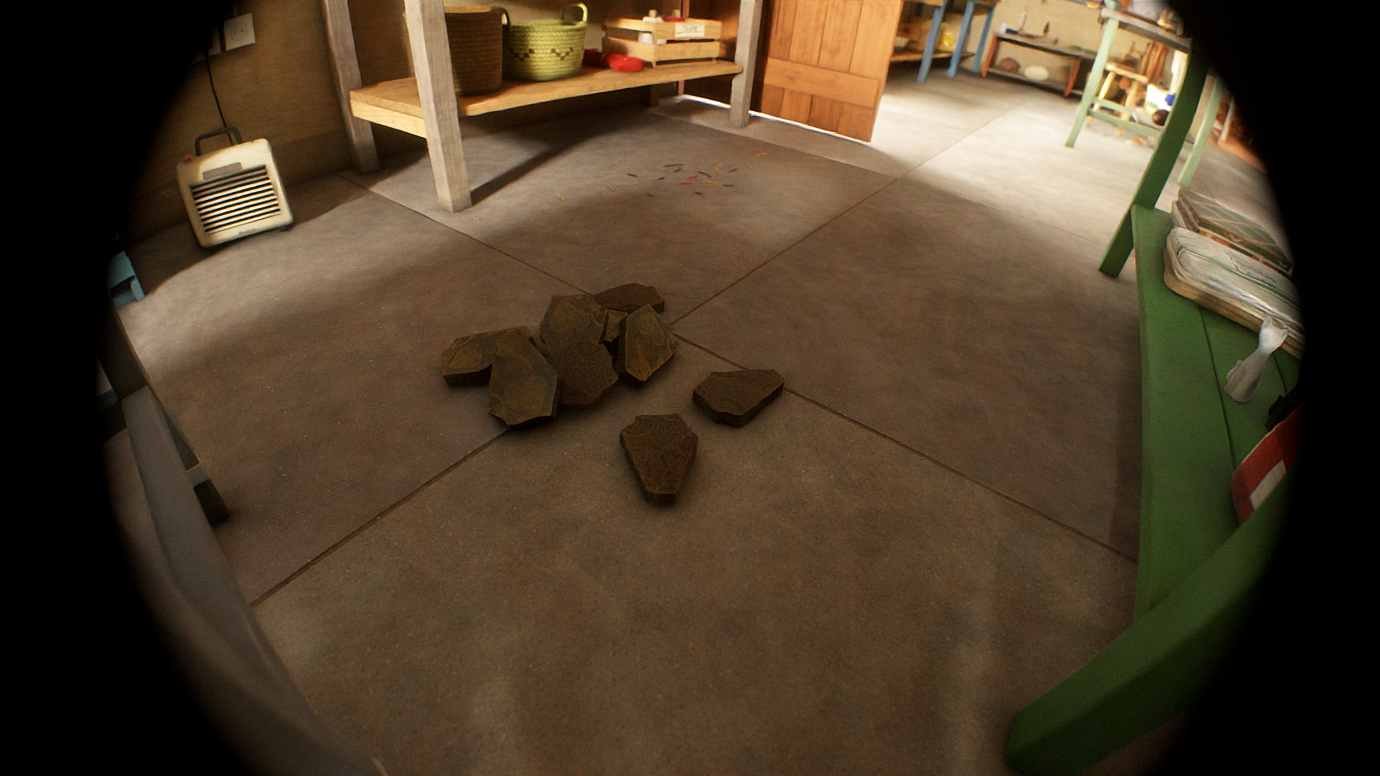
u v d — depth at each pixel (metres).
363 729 0.415
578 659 0.489
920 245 1.325
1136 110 2.876
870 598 0.561
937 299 1.104
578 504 0.629
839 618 0.541
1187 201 1.012
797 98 2.189
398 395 0.748
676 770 0.421
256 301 0.912
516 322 0.915
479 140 1.769
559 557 0.572
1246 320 0.723
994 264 1.279
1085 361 0.968
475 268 1.054
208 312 0.875
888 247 1.295
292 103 1.288
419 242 1.131
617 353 0.856
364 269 1.025
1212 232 0.905
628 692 0.469
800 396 0.821
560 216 1.288
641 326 0.824
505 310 0.942
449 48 1.157
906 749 0.442
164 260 1.021
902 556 0.606
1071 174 2.164
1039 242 1.439
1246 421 0.533
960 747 0.444
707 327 0.949
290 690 0.268
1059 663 0.508
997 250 1.354
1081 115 2.564
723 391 0.776
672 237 1.240
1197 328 0.702
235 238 1.074
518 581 0.546
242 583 0.500
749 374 0.812
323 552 0.544
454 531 0.585
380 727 0.419
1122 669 0.326
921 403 0.827
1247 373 0.547
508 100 1.257
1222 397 0.570
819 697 0.477
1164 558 0.380
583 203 1.365
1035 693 0.484
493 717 0.439
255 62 1.154
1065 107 4.135
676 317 0.969
